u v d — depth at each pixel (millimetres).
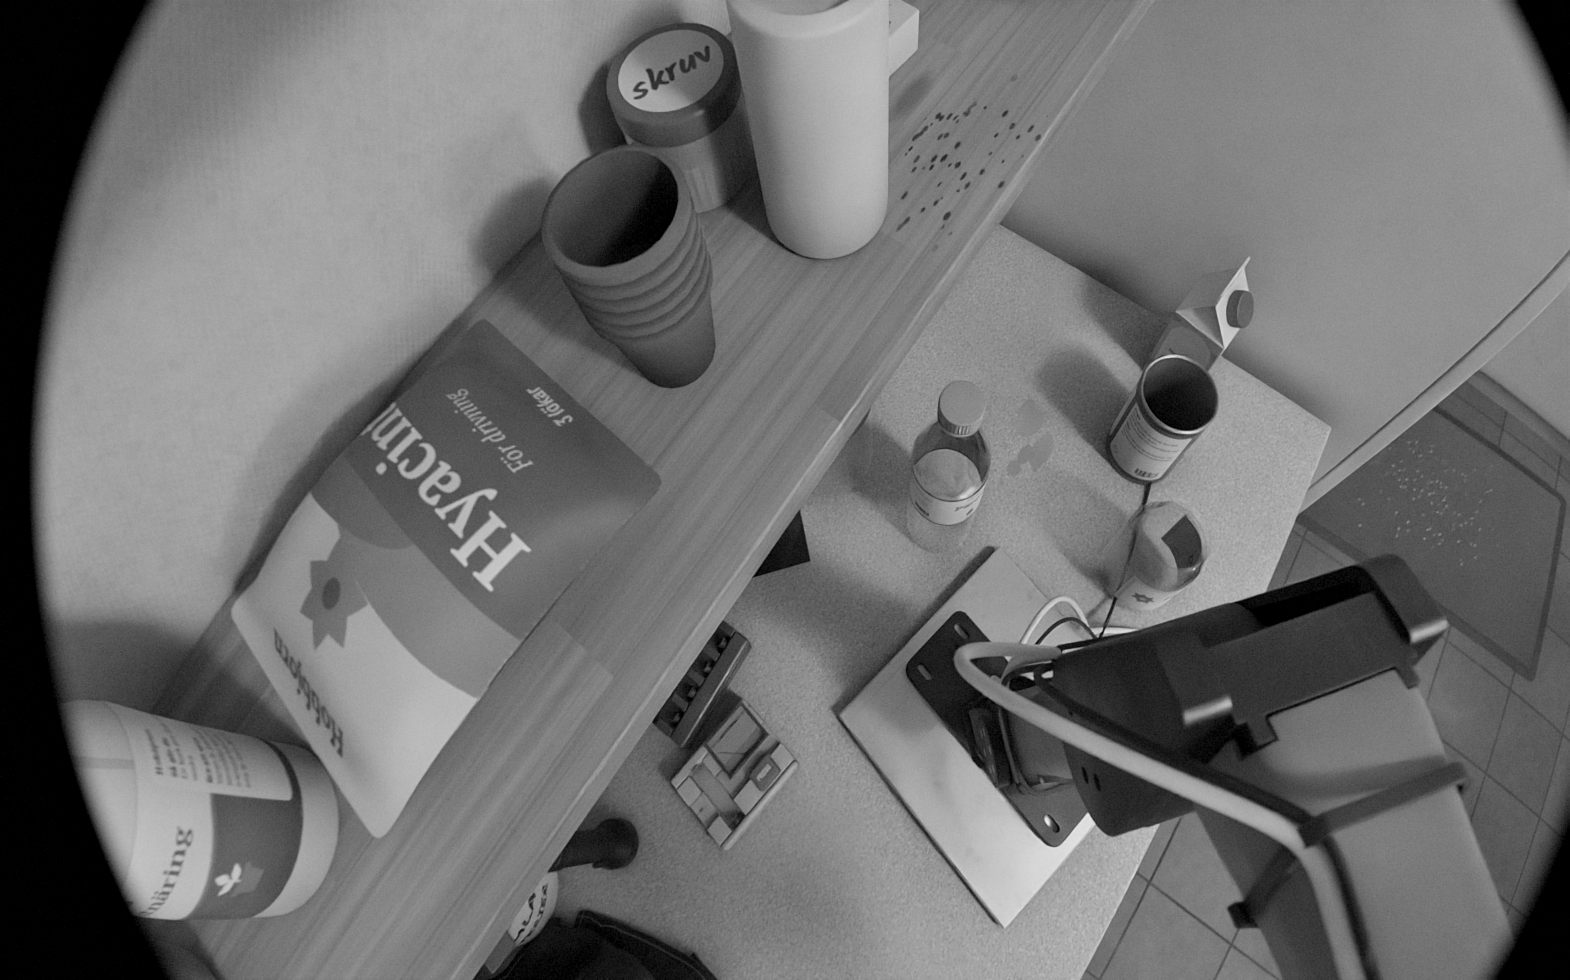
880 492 721
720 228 386
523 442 285
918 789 604
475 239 365
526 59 336
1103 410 736
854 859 601
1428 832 150
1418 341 592
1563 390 1519
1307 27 477
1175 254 720
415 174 316
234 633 320
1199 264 708
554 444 291
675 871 606
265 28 229
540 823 282
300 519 270
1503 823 1301
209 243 249
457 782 289
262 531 332
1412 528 1552
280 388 307
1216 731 181
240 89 232
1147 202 696
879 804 616
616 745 292
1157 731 189
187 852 202
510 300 379
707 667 642
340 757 261
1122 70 609
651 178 292
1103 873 582
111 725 190
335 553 260
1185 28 542
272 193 263
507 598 264
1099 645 224
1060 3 435
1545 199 426
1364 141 506
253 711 305
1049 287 795
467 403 288
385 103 287
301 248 285
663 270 271
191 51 209
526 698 301
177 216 233
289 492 336
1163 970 1287
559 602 315
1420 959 135
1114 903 573
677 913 594
